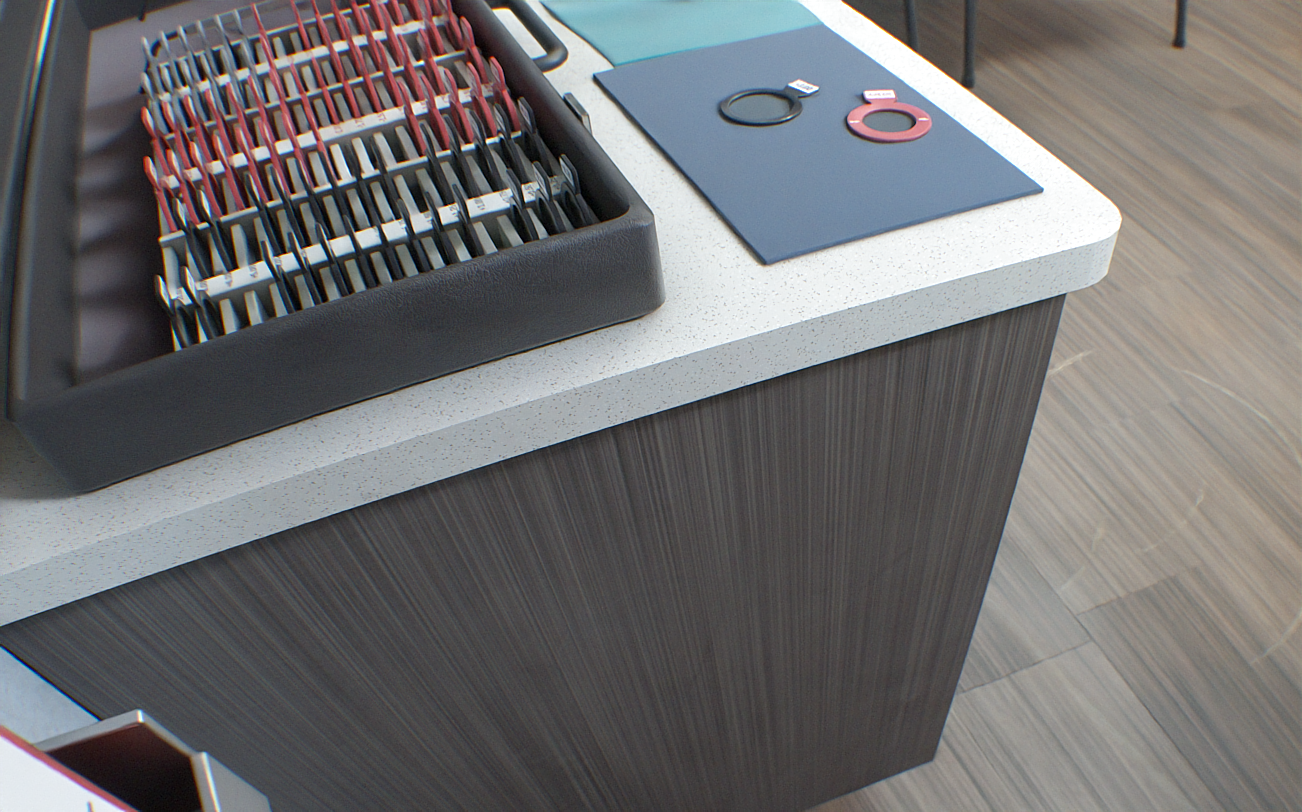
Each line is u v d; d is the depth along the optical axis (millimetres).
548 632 560
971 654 1207
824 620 673
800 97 524
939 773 1119
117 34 628
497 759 662
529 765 687
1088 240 451
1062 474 1364
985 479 605
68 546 366
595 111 529
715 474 502
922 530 625
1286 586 1244
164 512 375
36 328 378
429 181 443
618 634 589
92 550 369
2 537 370
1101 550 1289
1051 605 1243
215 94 484
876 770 979
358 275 405
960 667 837
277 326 358
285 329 359
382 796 646
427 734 602
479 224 422
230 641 462
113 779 215
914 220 457
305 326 361
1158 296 1572
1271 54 2070
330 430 396
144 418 362
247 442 395
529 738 654
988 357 509
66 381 394
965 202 465
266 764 562
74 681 440
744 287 437
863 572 640
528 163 448
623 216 386
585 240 381
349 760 593
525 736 650
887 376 491
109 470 374
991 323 488
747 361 431
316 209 411
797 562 600
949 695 882
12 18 559
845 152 492
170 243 426
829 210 463
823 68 544
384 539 448
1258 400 1435
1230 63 2038
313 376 381
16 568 360
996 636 1221
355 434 395
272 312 416
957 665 831
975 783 1110
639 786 788
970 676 1190
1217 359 1486
